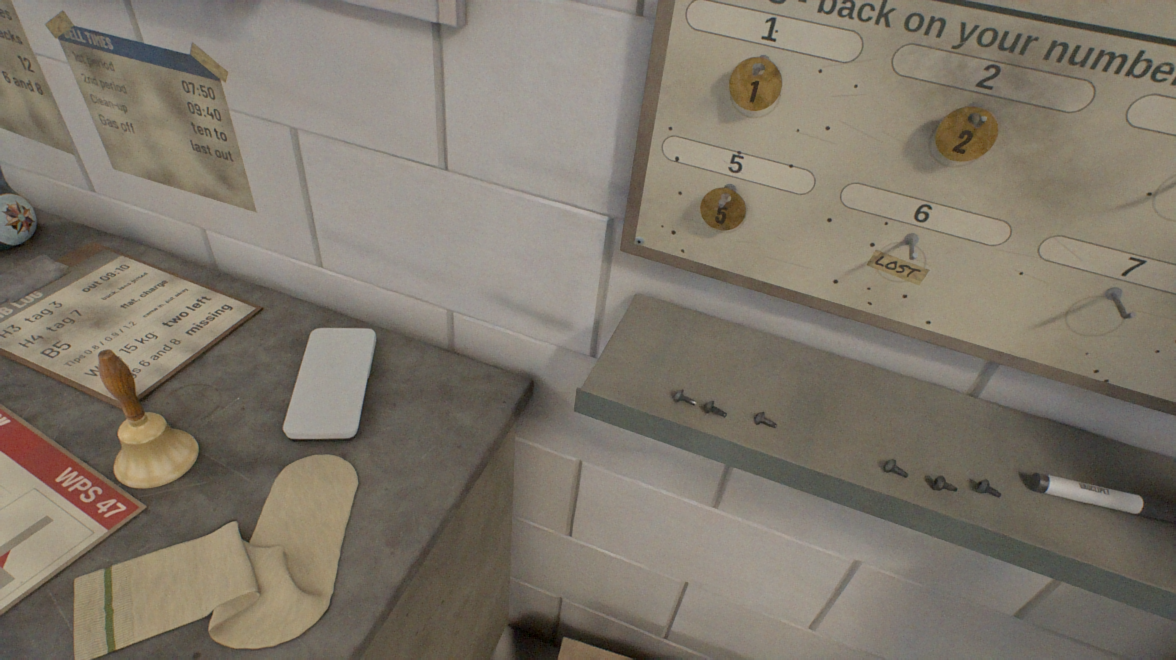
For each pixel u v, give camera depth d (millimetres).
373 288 938
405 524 728
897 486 605
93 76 876
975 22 486
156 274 983
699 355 708
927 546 862
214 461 762
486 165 749
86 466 738
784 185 609
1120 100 483
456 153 753
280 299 977
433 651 919
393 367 899
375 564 691
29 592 633
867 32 513
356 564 689
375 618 652
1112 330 584
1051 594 837
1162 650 828
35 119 971
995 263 584
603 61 631
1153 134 489
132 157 946
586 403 646
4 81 945
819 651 1090
